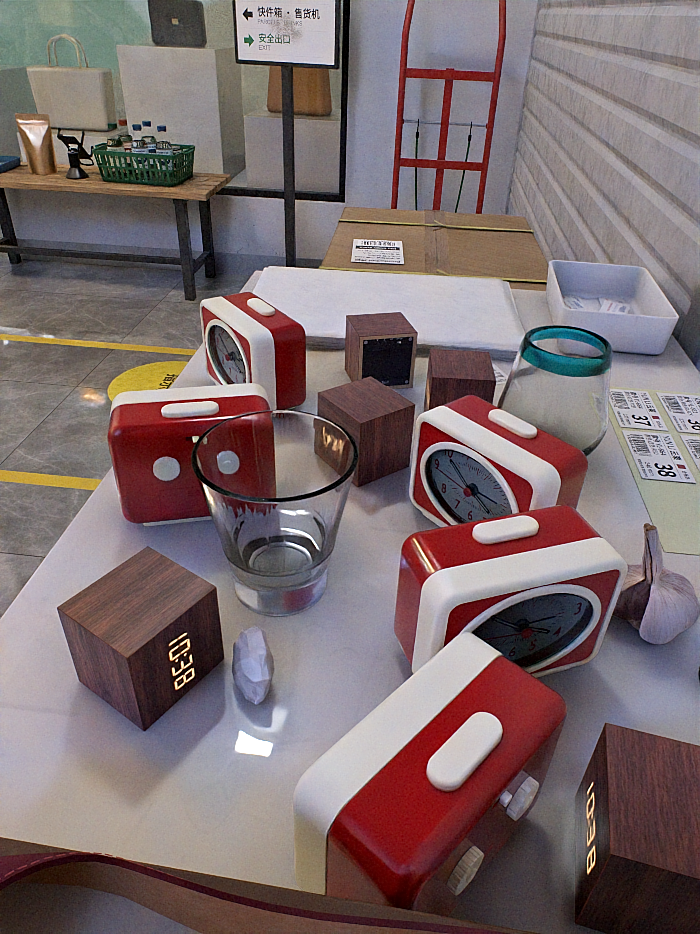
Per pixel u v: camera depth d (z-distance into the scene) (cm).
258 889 21.1
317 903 20.8
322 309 83.3
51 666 39.3
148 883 19.1
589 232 137.8
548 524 37.7
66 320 266.6
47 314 270.9
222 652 39.7
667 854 25.6
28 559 152.9
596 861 27.4
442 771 24.8
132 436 44.9
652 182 101.3
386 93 269.7
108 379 226.5
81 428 200.2
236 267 316.9
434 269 124.2
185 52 288.8
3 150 324.3
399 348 67.1
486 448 44.1
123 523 50.2
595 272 91.7
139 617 34.8
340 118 304.9
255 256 312.9
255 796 33.3
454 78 241.7
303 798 24.7
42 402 212.2
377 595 45.0
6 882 17.4
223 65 300.4
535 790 27.9
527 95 247.3
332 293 88.0
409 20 234.9
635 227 106.6
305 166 309.2
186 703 37.5
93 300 285.2
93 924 19.6
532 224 208.6
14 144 332.4
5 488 174.6
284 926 17.6
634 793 27.6
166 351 246.1
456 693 28.1
